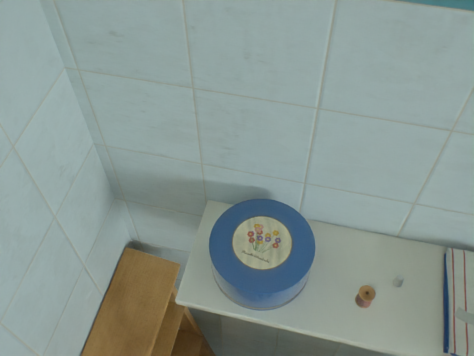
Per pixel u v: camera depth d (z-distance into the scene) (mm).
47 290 899
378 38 624
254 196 988
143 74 784
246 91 758
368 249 961
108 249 1157
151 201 1108
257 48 685
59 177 868
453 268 895
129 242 1293
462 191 820
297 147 835
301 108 758
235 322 1625
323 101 735
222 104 795
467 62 619
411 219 920
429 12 577
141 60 760
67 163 887
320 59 674
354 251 959
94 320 1151
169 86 791
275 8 626
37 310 876
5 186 716
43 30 737
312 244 875
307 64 686
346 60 664
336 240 974
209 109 812
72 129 882
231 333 1728
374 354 1550
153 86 801
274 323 879
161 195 1076
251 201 932
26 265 812
